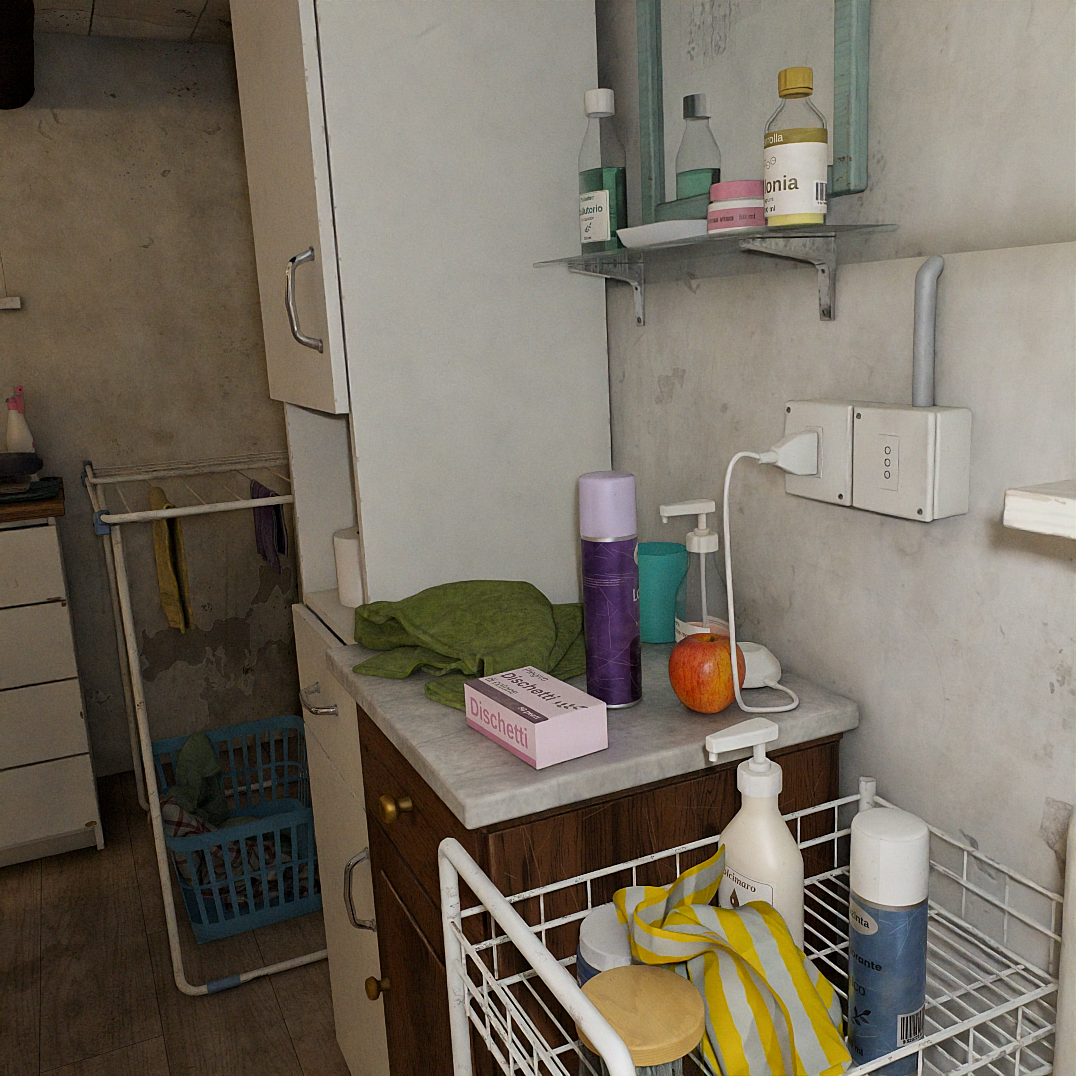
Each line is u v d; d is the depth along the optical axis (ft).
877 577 2.944
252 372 9.646
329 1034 5.976
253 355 9.623
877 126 2.852
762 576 3.440
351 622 4.480
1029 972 2.634
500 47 3.773
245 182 9.344
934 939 2.932
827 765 3.102
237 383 9.606
